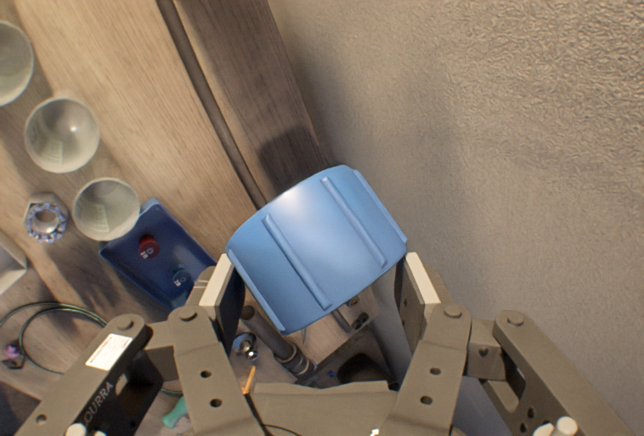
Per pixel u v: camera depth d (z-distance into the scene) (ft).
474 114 0.896
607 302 0.838
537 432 0.227
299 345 2.529
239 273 0.428
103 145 1.150
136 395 0.302
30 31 0.811
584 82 0.576
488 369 0.327
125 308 1.524
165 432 2.147
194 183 1.456
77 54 0.945
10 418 4.048
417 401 0.223
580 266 0.868
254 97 1.426
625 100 0.520
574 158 0.704
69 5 0.850
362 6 0.967
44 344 1.319
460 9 0.711
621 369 0.906
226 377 0.241
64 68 0.940
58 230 1.096
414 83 1.017
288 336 2.392
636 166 0.572
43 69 0.896
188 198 1.472
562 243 0.887
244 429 0.192
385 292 2.745
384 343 4.278
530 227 0.969
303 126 1.641
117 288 1.452
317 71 1.453
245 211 1.685
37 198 1.034
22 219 1.060
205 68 1.245
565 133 0.688
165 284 1.592
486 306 1.492
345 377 3.914
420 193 1.397
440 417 0.209
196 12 1.115
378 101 1.236
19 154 0.963
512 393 0.312
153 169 1.316
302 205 0.397
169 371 0.321
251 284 0.426
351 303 2.488
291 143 1.649
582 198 0.745
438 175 1.218
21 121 0.922
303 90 1.688
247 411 0.214
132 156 1.239
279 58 1.399
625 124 0.547
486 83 0.795
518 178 0.900
